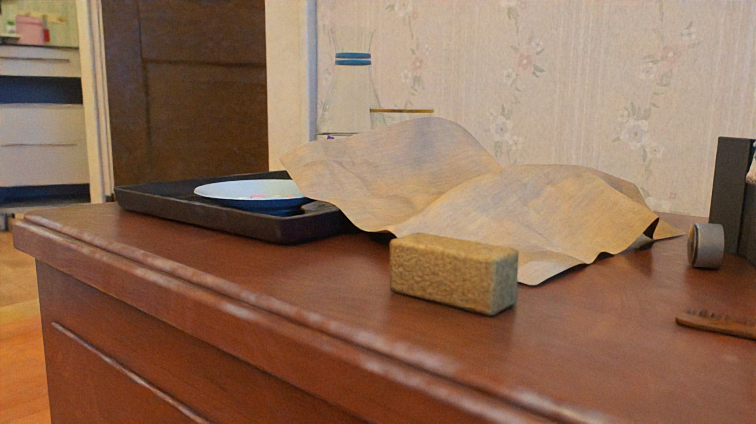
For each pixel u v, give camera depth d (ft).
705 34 2.026
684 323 0.885
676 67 2.100
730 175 1.353
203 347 1.198
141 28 5.586
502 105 2.586
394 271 1.022
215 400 1.193
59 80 10.153
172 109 5.842
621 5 2.199
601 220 1.388
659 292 1.054
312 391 0.892
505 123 2.587
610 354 0.783
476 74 2.654
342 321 0.899
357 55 2.198
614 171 2.295
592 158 2.346
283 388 1.029
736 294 1.047
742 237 1.307
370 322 0.891
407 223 1.318
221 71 6.019
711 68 2.027
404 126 1.885
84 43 5.821
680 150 2.126
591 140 2.340
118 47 5.523
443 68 2.769
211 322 1.063
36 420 3.658
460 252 0.935
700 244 1.184
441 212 1.353
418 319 0.906
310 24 3.263
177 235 1.482
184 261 1.233
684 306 0.979
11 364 4.445
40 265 1.804
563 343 0.818
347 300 0.993
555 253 1.231
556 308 0.963
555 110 2.425
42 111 9.029
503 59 2.554
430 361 0.774
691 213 2.128
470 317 0.917
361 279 1.116
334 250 1.342
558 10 2.363
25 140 8.988
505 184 1.436
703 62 2.041
